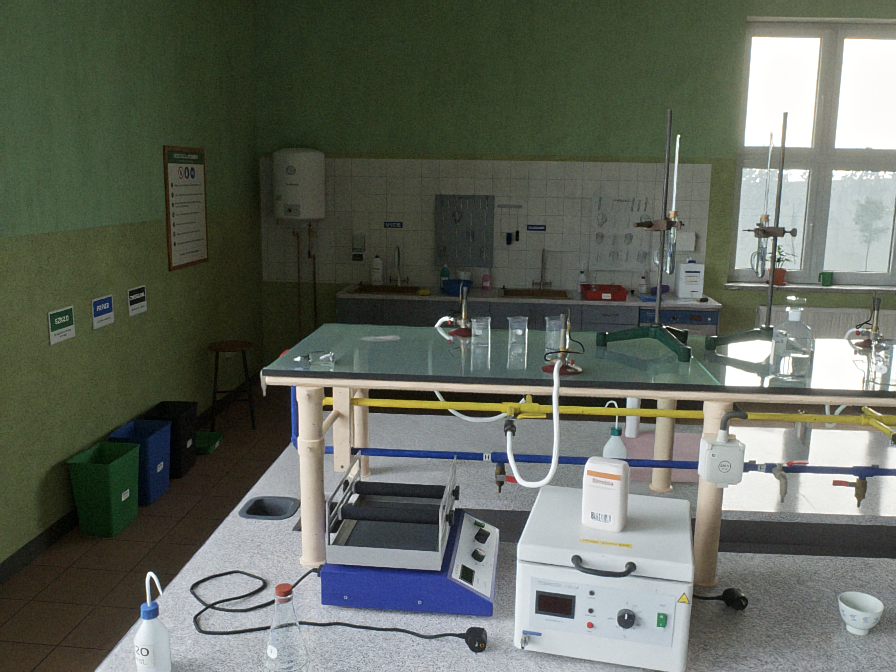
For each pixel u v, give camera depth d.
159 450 4.377
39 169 3.642
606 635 1.483
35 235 3.631
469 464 2.571
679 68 6.324
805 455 2.695
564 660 1.522
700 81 6.329
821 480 2.467
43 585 3.444
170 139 5.029
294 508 2.199
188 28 5.233
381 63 6.506
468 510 2.302
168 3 4.918
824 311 6.465
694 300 6.123
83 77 3.984
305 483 1.847
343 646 1.557
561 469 2.538
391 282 6.841
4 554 3.460
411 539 1.768
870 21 6.237
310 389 1.798
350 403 2.107
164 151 4.925
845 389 1.716
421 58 6.473
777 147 6.563
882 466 2.594
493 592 1.688
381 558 1.657
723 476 1.693
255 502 2.249
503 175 6.594
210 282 5.783
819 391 1.722
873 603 1.634
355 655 1.528
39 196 3.651
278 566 1.875
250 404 5.634
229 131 6.058
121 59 4.363
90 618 3.197
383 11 6.427
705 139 6.410
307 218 6.387
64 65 3.810
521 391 1.773
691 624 1.651
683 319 6.079
